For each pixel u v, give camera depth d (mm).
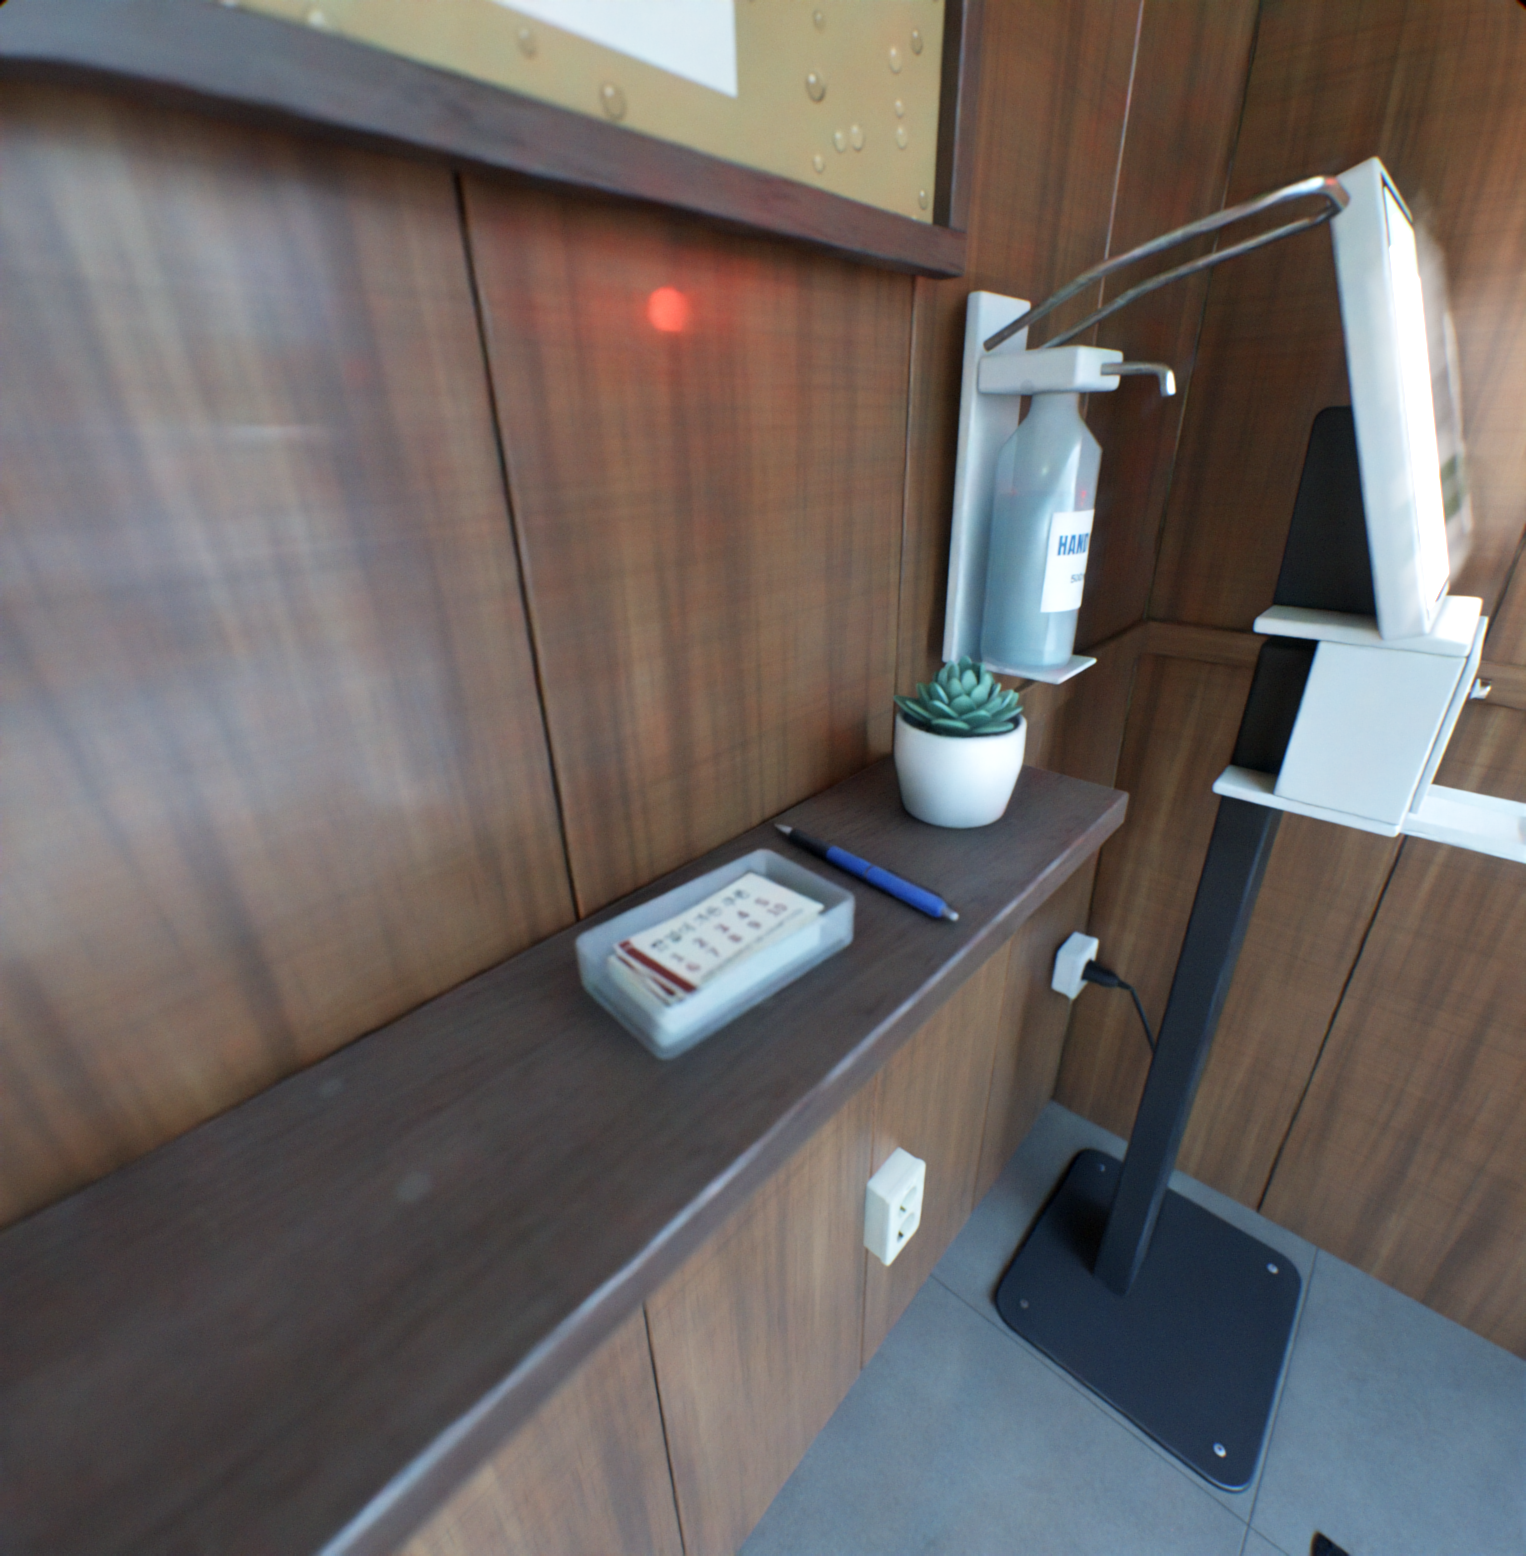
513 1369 207
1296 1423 963
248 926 292
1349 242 524
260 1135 280
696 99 314
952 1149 1054
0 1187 257
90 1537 175
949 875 430
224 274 235
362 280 261
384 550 291
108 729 244
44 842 240
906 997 339
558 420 329
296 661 279
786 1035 320
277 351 249
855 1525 886
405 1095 295
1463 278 729
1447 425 770
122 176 213
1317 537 650
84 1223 250
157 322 226
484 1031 326
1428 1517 871
